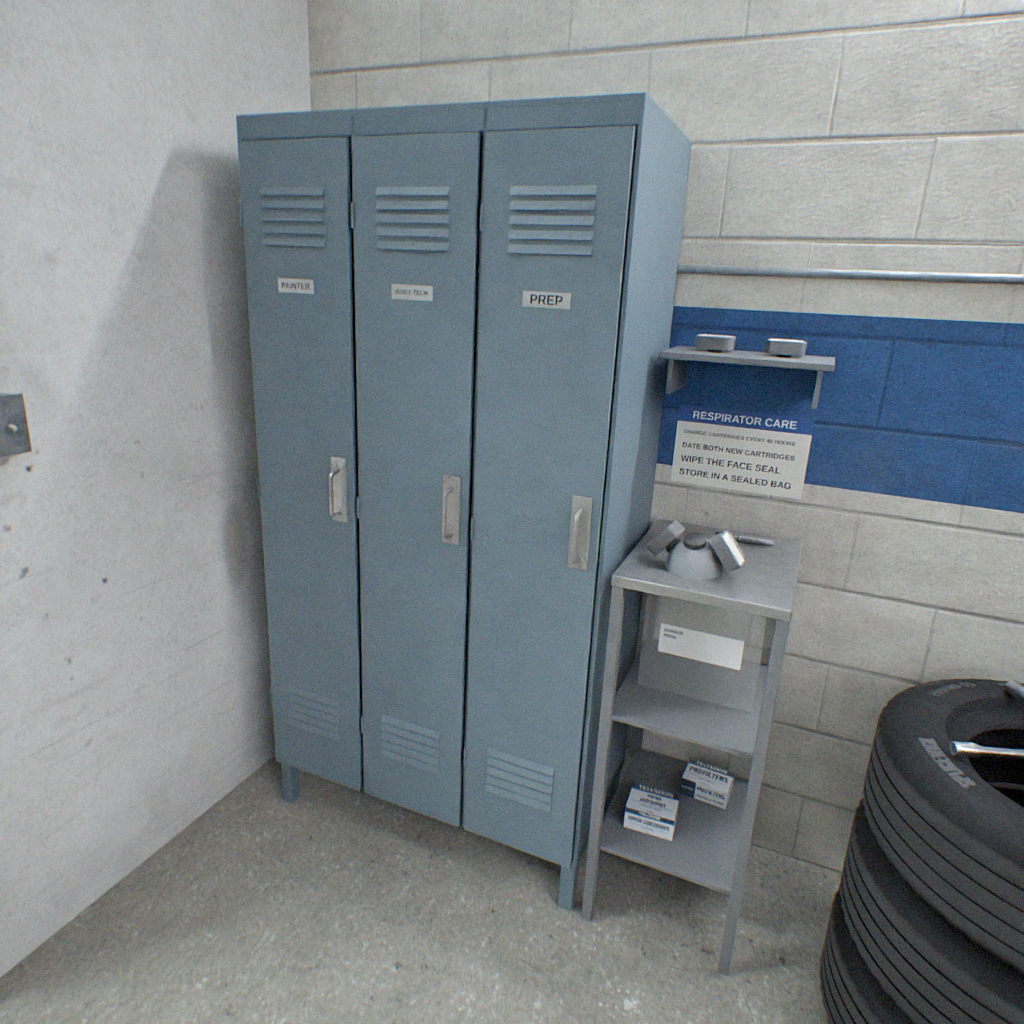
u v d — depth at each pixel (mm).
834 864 1959
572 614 1548
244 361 1928
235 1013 1513
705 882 1625
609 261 1327
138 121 1542
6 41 1289
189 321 1744
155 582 1774
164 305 1672
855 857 1449
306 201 1551
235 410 1926
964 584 1655
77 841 1689
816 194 1576
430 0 1805
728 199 1648
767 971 1664
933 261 1522
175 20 1586
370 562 1735
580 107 1292
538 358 1430
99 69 1449
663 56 1628
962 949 1205
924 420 1603
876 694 1798
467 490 1574
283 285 1629
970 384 1552
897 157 1502
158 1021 1491
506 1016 1532
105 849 1766
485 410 1507
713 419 1785
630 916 1790
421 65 1856
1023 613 1623
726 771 1928
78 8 1394
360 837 2000
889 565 1709
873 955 1359
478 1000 1563
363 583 1761
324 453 1707
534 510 1520
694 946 1717
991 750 1286
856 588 1752
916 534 1669
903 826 1279
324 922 1733
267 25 1824
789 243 1621
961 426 1578
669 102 1647
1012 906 1110
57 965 1600
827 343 1642
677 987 1615
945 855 1193
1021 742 1626
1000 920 1127
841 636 1796
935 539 1655
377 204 1483
